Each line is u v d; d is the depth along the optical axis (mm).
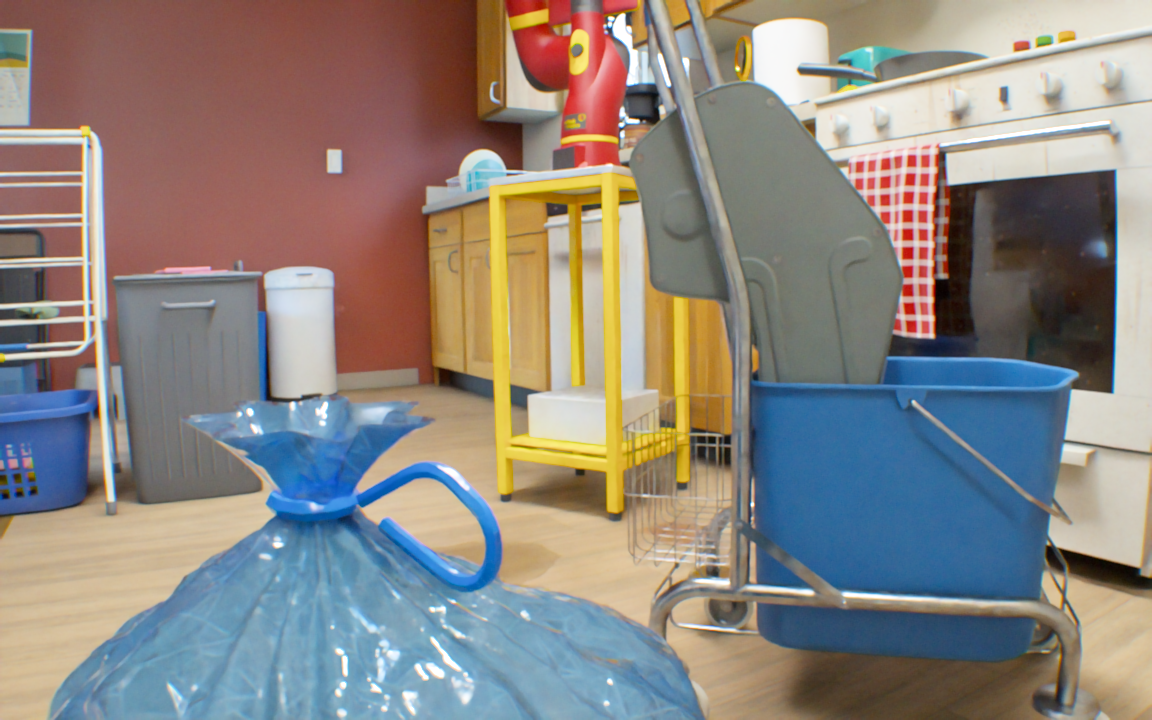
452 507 1884
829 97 1690
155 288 1835
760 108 841
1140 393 1156
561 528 1714
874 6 2336
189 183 3586
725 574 1178
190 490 1917
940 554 796
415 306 4212
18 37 3122
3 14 3080
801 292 845
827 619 842
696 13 1111
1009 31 1957
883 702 940
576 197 2115
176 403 1884
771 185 845
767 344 861
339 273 3994
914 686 973
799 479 835
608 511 1838
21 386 2785
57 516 1738
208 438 1931
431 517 1801
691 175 871
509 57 3860
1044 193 1813
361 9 3938
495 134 4374
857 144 1646
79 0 3246
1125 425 1180
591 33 1844
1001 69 1337
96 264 1820
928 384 1053
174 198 3556
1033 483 763
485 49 4019
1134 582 1235
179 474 1901
